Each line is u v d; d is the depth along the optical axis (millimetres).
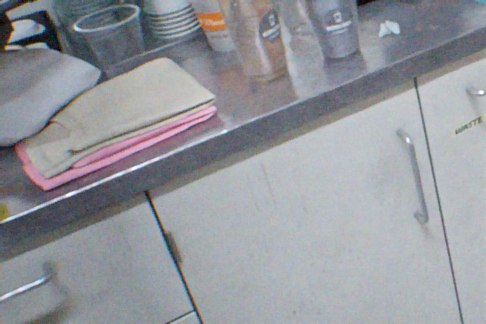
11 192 1038
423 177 1322
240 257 1192
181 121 1109
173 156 1068
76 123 1149
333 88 1159
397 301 1394
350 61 1223
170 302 1158
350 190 1254
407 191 1315
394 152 1272
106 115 1140
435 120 1292
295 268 1253
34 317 1058
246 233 1183
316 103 1153
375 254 1328
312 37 1324
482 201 1414
